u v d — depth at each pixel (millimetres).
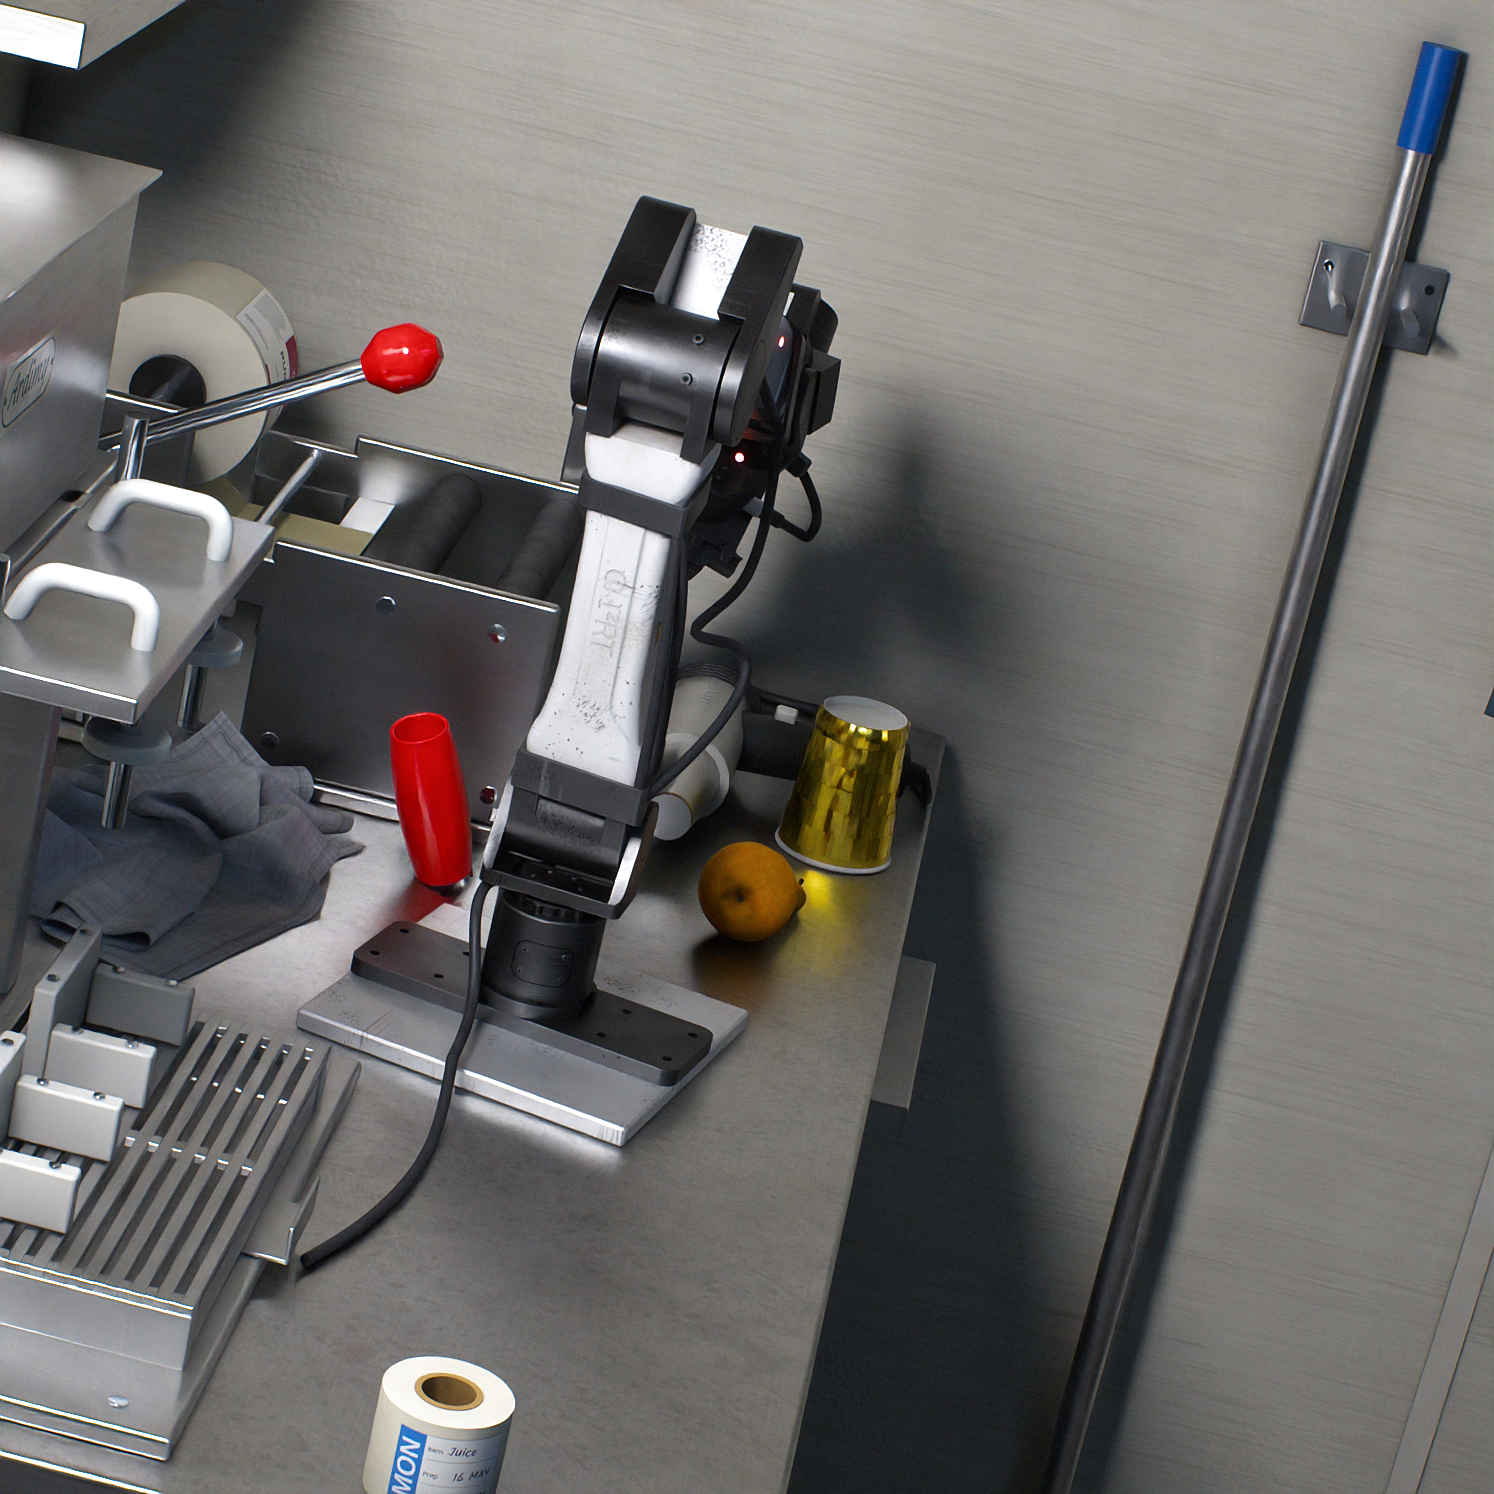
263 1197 2004
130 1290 1850
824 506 2888
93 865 2371
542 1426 1906
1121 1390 3086
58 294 1890
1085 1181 3033
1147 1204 2956
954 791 2946
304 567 2495
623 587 2194
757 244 2182
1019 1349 3085
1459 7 2723
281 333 2597
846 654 2922
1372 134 2758
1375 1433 3073
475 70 2817
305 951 2337
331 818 2488
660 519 2168
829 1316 3095
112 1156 1957
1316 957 2954
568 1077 2231
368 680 2514
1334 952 2952
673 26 2790
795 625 2920
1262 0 2737
